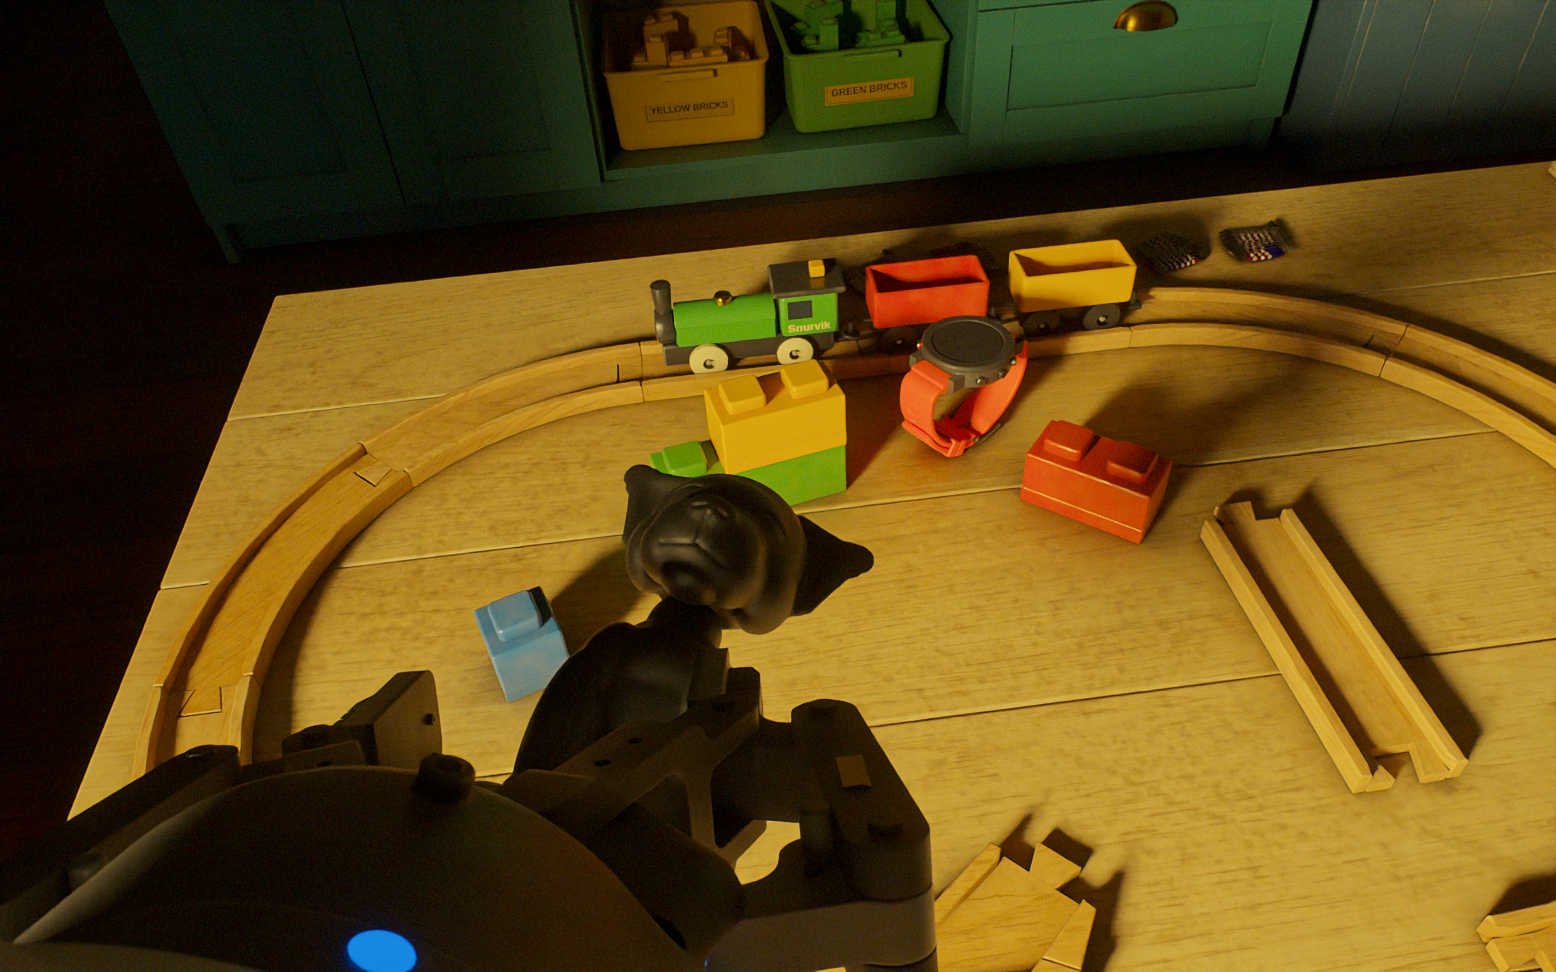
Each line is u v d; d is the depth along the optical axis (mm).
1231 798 435
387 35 1613
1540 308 660
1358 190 771
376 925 91
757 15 1910
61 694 1200
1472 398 587
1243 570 505
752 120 1843
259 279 1809
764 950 145
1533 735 449
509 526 568
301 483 601
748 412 525
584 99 1712
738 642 505
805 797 194
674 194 1908
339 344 696
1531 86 1823
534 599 488
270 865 97
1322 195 769
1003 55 1742
